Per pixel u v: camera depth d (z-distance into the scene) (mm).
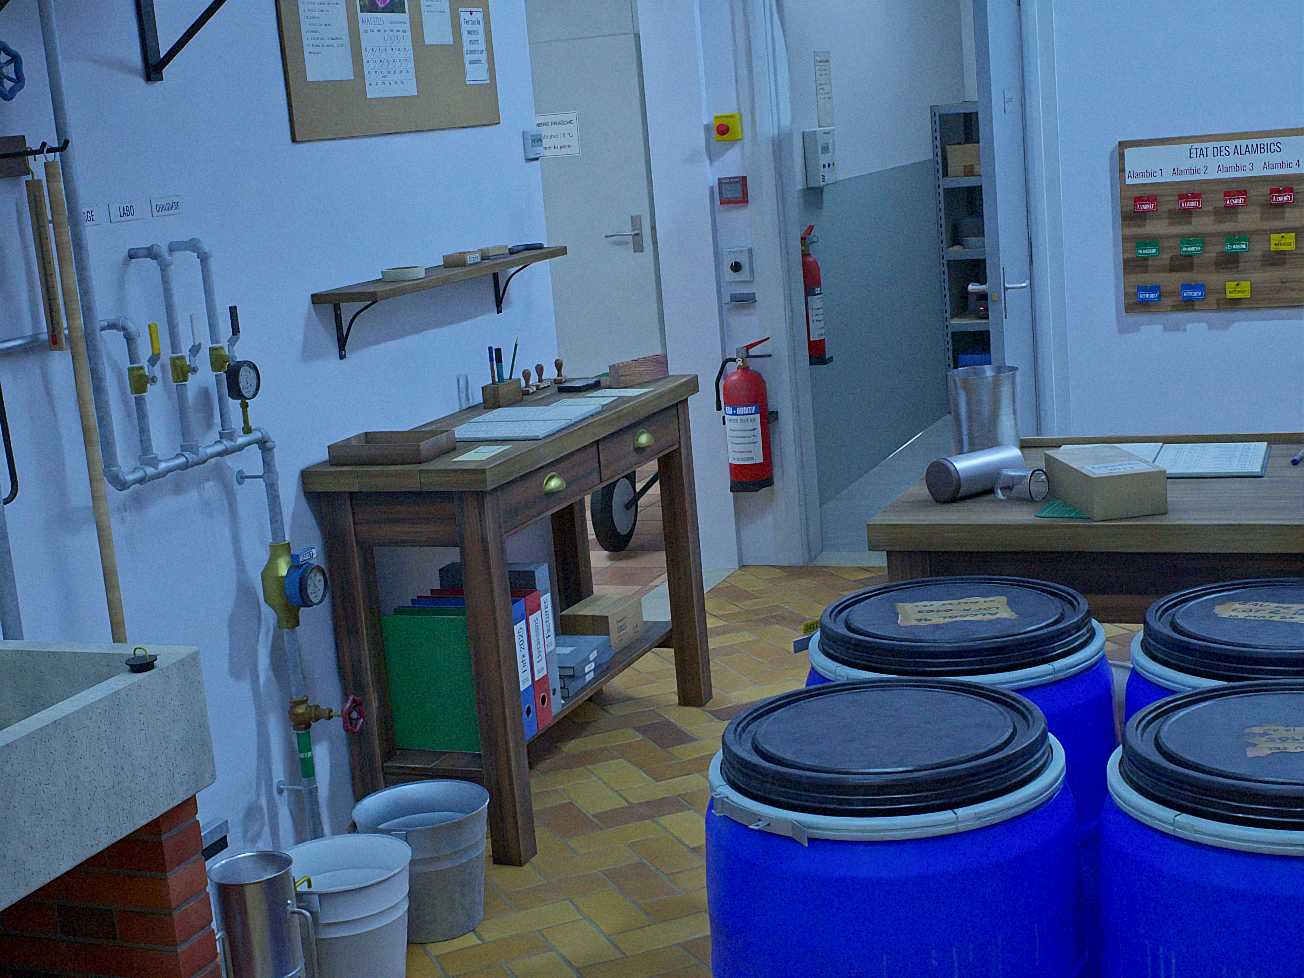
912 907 2316
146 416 3630
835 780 2338
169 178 3838
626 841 4383
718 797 2439
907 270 8961
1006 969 2354
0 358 3391
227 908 3332
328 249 4376
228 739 4010
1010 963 2356
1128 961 2344
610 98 8859
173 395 3846
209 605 3952
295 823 4239
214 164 3977
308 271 4299
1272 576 3138
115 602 3386
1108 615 3252
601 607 5139
